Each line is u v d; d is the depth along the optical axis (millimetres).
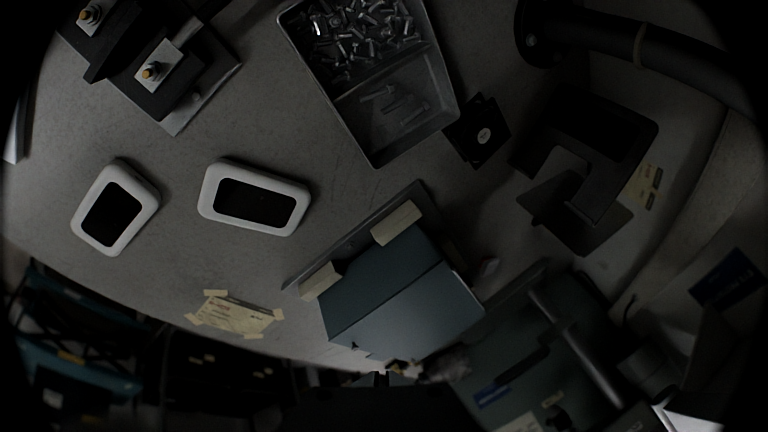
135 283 228
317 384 2105
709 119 154
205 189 195
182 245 230
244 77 167
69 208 148
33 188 117
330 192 265
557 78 274
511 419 675
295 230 262
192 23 104
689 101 169
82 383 705
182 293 265
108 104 127
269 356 1840
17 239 122
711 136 162
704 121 162
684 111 183
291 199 236
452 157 296
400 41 191
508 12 200
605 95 289
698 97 154
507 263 540
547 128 295
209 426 1484
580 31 174
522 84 263
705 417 70
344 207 284
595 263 634
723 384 163
